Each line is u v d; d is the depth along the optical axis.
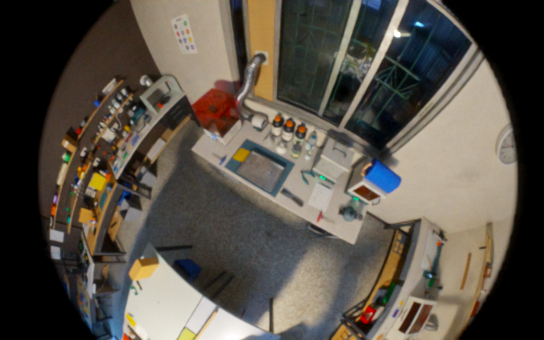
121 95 0.905
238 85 1.113
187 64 0.990
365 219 1.725
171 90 1.511
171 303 0.645
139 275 0.559
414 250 0.904
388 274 1.238
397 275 1.215
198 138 2.089
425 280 0.704
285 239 1.624
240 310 1.257
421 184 0.775
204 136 1.212
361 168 0.916
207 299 0.713
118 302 0.825
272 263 1.515
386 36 0.287
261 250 1.567
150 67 1.069
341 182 1.099
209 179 1.851
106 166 1.044
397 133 0.702
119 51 0.478
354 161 1.110
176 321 0.579
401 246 1.355
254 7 0.404
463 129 0.273
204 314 0.656
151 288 0.661
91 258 0.562
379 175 0.722
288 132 1.082
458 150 0.366
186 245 1.400
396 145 0.741
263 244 1.594
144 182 1.565
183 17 0.462
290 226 1.682
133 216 1.416
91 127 0.647
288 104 1.028
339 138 1.008
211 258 1.489
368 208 1.612
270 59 0.730
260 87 1.000
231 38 0.673
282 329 1.166
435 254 0.804
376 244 1.595
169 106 1.380
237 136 1.216
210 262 1.469
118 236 1.376
